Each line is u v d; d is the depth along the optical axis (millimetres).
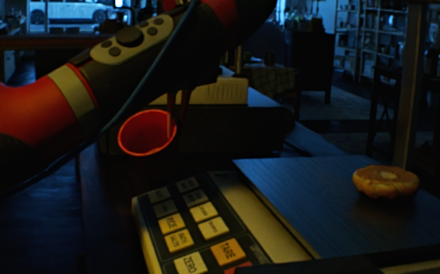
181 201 774
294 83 3232
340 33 10468
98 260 759
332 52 6939
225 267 584
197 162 1234
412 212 657
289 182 755
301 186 740
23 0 10610
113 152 1229
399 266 560
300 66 6925
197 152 1277
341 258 511
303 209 659
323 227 608
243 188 785
